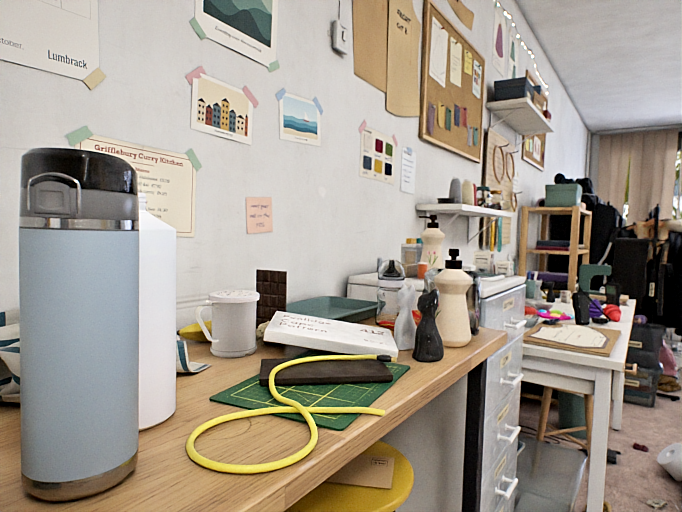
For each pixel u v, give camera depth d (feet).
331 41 3.738
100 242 1.048
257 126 3.099
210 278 2.839
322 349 2.261
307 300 3.533
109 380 1.084
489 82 7.297
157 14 2.438
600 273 8.156
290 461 1.259
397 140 4.799
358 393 1.806
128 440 1.146
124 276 1.106
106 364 1.076
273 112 3.220
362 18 4.088
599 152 18.456
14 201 1.939
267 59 3.134
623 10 8.499
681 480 6.533
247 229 3.069
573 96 13.885
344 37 3.757
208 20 2.709
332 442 1.407
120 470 1.124
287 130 3.347
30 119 1.971
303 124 3.497
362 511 2.404
